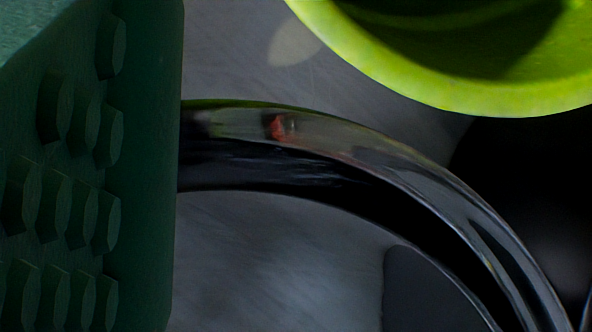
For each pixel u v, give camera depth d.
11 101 0.055
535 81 0.239
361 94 0.357
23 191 0.056
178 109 0.076
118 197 0.072
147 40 0.070
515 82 0.237
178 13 0.073
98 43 0.067
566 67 0.245
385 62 0.223
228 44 0.336
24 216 0.056
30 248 0.060
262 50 0.341
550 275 0.340
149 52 0.071
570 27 0.257
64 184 0.061
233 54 0.337
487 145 0.368
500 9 0.265
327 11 0.216
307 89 0.349
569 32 0.256
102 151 0.068
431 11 0.263
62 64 0.062
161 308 0.077
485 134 0.370
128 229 0.073
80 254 0.068
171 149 0.075
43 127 0.059
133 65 0.070
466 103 0.232
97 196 0.067
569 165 0.348
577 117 0.357
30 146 0.059
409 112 0.365
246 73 0.340
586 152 0.348
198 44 0.332
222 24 0.334
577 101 0.243
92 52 0.066
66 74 0.062
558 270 0.338
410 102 0.364
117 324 0.074
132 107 0.071
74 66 0.064
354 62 0.220
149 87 0.071
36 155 0.059
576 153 0.349
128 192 0.072
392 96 0.361
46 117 0.059
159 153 0.074
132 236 0.073
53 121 0.059
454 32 0.258
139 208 0.073
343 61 0.352
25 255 0.060
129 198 0.072
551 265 0.340
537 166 0.354
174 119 0.075
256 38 0.340
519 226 0.350
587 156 0.347
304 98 0.349
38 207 0.058
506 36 0.257
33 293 0.059
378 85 0.359
